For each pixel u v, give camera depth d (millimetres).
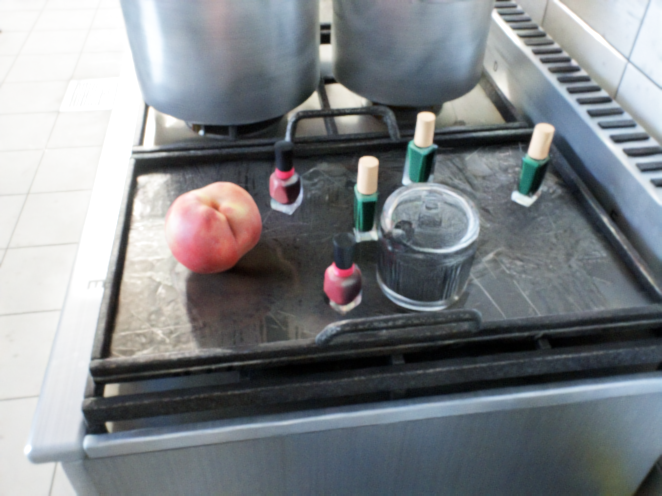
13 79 2900
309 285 611
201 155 763
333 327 505
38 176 2317
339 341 540
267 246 654
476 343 566
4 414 1546
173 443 542
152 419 571
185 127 965
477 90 1068
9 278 1908
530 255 648
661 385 591
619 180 698
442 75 878
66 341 613
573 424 618
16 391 1597
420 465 630
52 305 1825
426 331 549
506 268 632
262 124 962
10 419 1536
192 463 568
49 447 527
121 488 578
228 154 767
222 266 592
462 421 585
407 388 600
